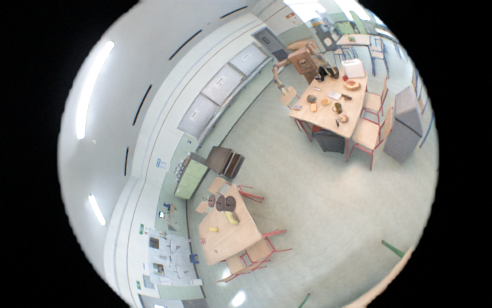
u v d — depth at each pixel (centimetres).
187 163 336.4
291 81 263.6
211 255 104.0
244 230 94.2
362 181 74.4
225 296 87.2
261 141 243.5
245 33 210.5
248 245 81.5
